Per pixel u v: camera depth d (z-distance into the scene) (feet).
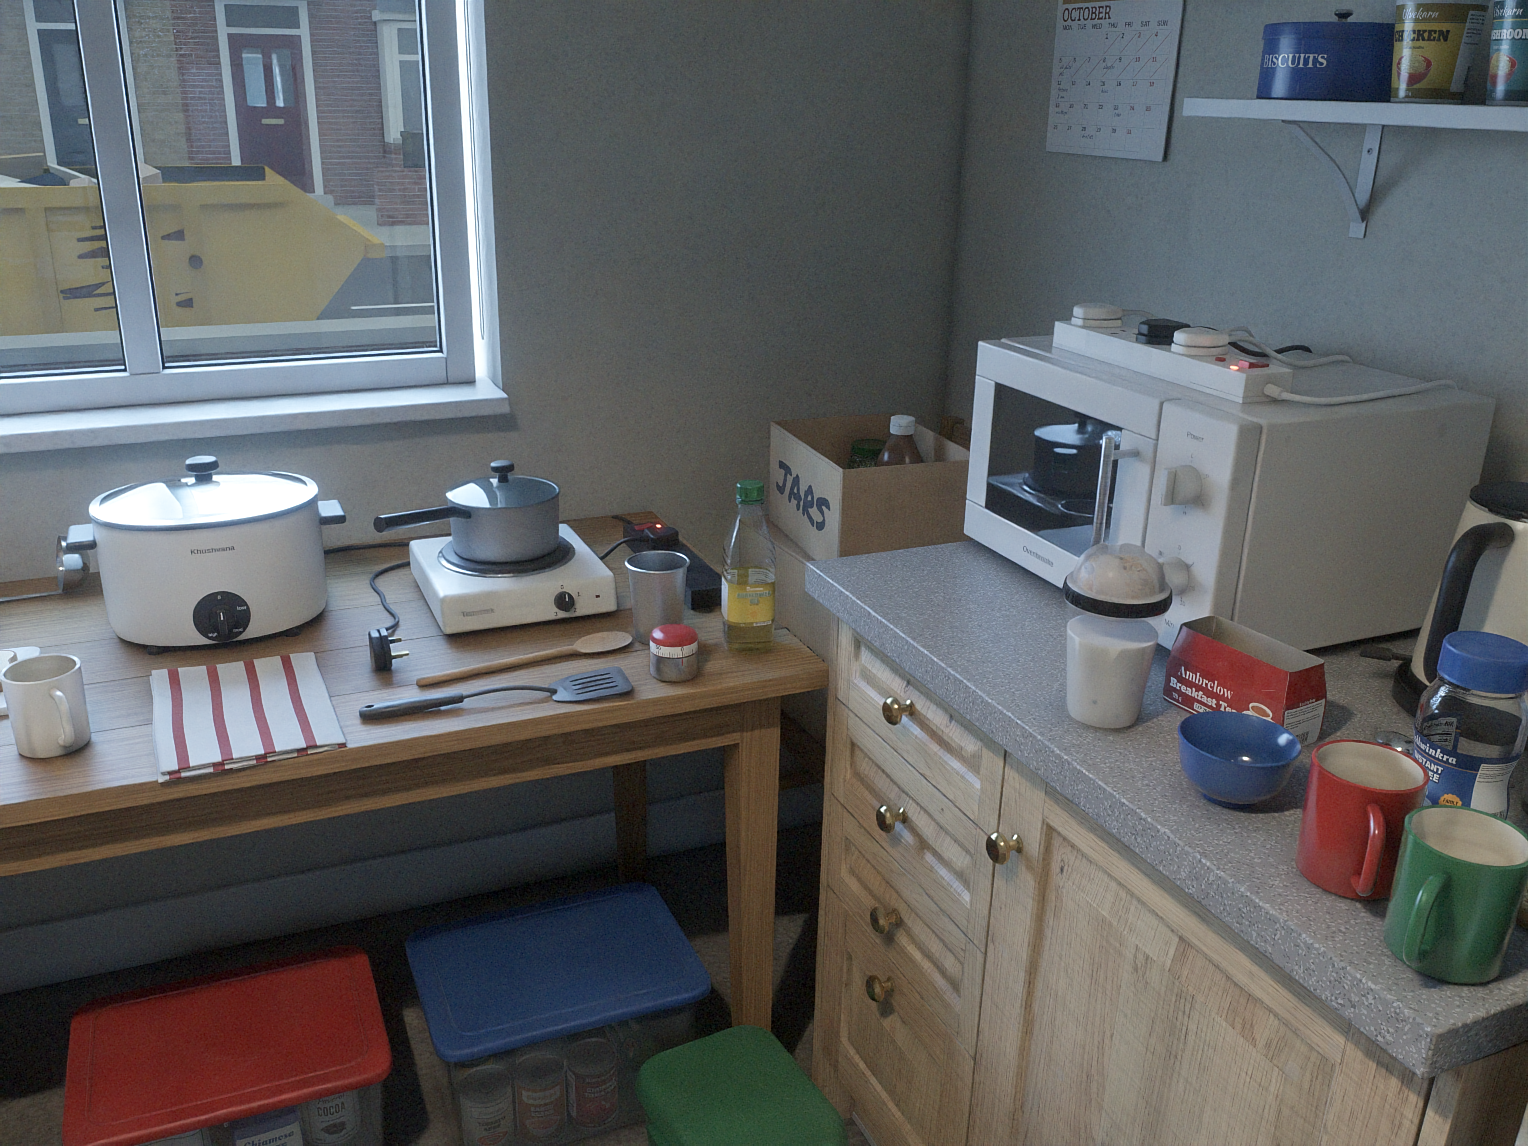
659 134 7.157
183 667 5.535
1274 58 4.851
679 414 7.759
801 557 6.970
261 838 7.592
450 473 7.322
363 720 5.112
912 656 4.639
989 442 5.347
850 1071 5.942
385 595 6.359
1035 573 5.160
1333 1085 3.195
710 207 7.411
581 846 8.431
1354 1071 3.119
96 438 6.322
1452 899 2.804
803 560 6.935
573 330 7.332
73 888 7.243
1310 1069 3.279
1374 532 4.447
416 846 8.014
